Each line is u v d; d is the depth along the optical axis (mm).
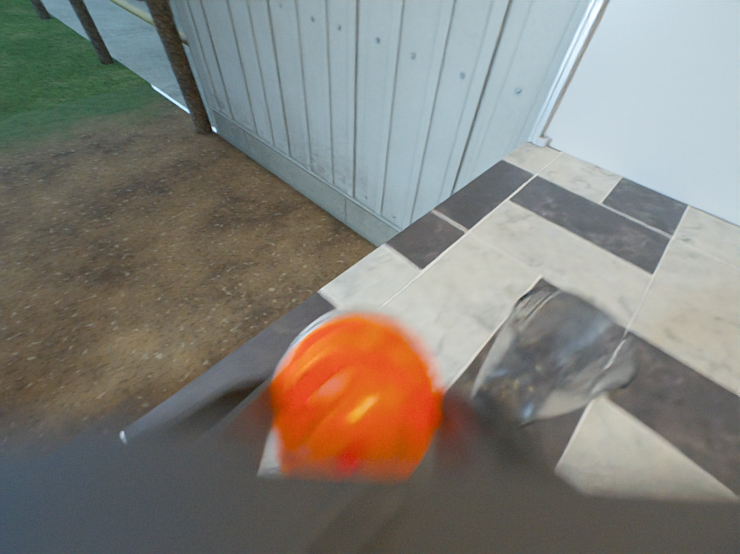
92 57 2700
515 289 445
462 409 80
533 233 521
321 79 1163
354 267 453
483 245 496
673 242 527
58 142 1881
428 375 125
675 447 326
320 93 1206
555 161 667
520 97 753
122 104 2217
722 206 567
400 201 1229
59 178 1674
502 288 444
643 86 554
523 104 756
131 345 1123
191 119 2142
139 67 2628
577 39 565
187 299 1255
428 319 406
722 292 464
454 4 740
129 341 1132
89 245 1399
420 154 1033
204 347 1134
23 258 1334
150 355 1105
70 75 2457
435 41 809
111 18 3381
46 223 1467
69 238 1418
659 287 463
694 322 427
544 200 579
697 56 495
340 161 1347
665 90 538
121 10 3579
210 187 1701
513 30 691
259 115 1588
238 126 1790
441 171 1022
